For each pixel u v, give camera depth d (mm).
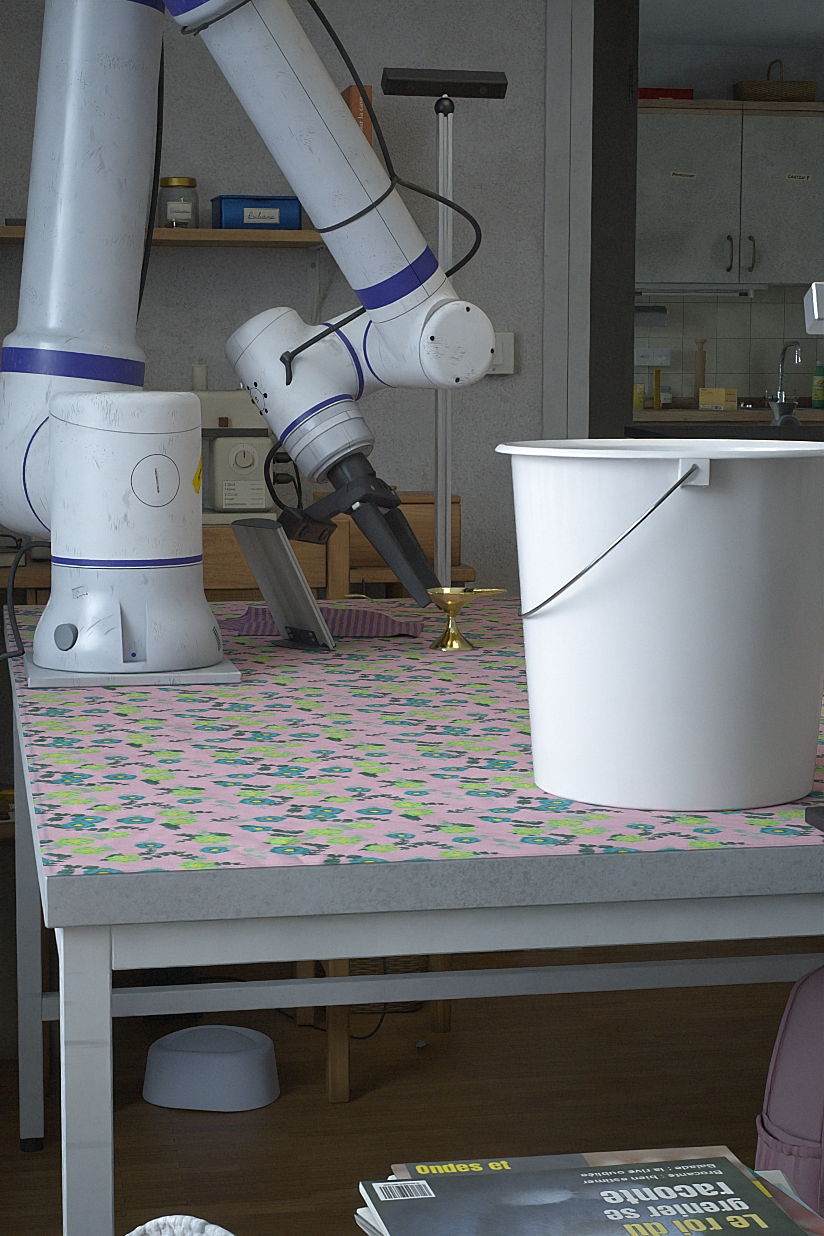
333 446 2572
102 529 2282
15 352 2439
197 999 3109
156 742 1935
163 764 1829
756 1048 3566
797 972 3278
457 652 2550
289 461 3741
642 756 1635
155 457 2283
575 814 1628
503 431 4036
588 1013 3754
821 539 1646
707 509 1594
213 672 2290
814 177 9252
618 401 5645
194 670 2305
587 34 3970
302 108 2399
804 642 1651
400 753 1883
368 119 3740
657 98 9201
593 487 1614
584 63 3975
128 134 2435
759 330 9627
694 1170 1268
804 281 9294
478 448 4032
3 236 3634
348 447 2579
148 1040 3599
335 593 3196
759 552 1609
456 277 3990
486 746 1919
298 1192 2940
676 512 1595
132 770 1801
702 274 9215
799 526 1624
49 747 1909
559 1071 3445
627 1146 3116
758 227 9234
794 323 9651
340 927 1481
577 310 4023
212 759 1852
